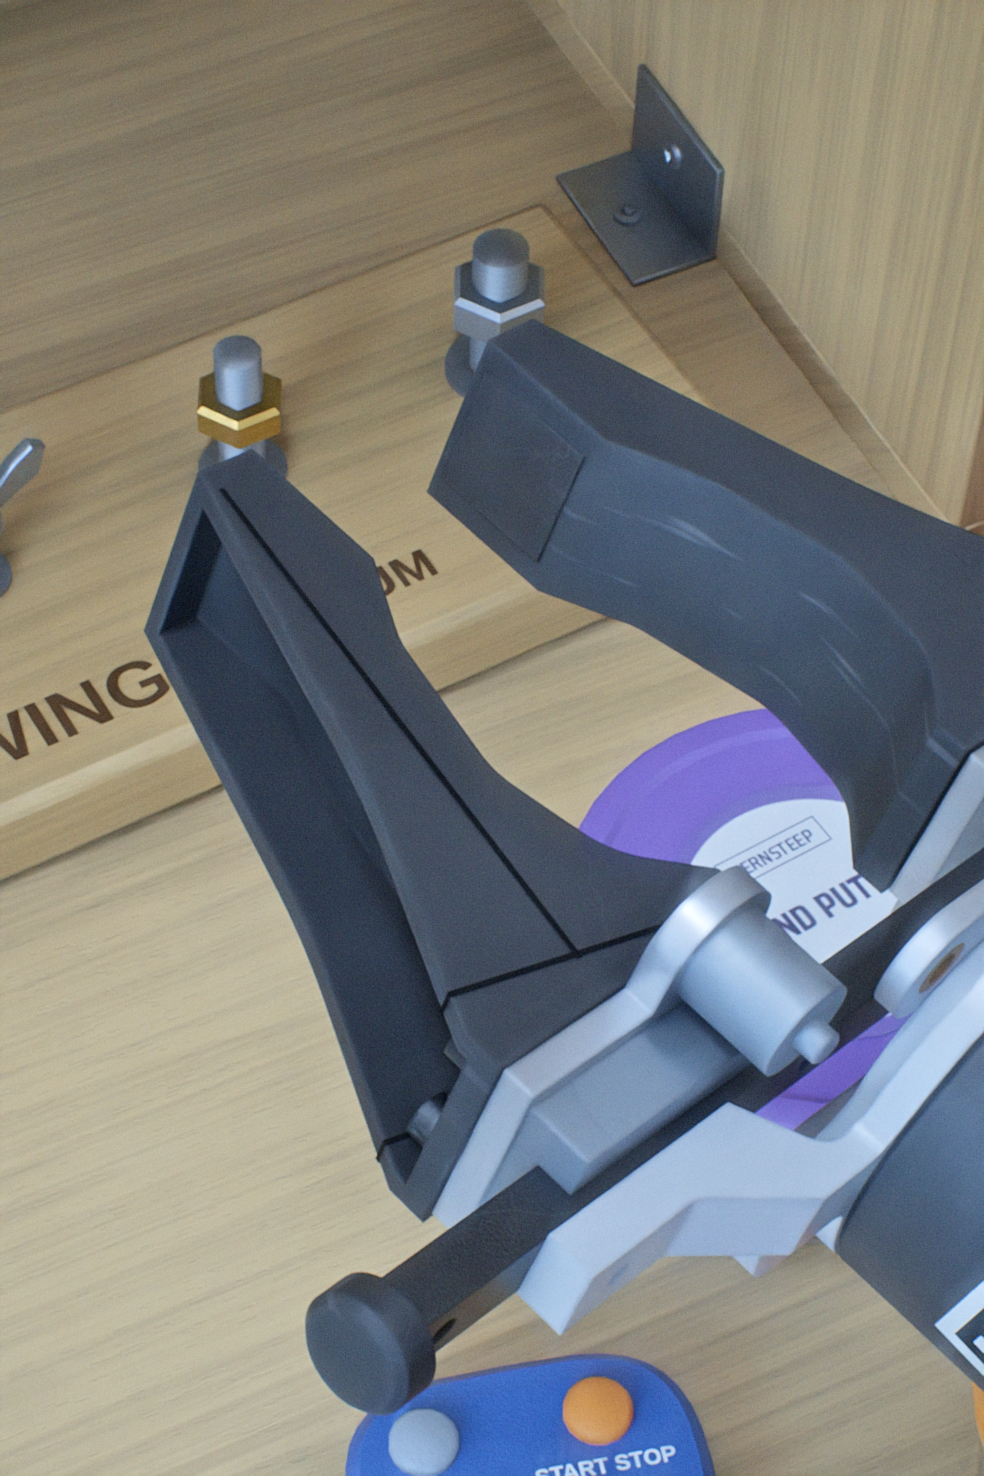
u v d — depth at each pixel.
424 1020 0.370
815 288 0.762
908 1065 0.354
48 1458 0.616
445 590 0.711
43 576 0.711
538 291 0.728
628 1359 0.614
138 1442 0.618
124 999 0.676
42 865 0.696
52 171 0.820
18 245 0.804
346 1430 0.621
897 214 0.714
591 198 0.815
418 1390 0.323
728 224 0.793
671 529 0.418
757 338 0.791
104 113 0.833
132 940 0.685
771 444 0.420
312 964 0.373
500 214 0.814
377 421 0.740
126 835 0.701
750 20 0.746
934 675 0.400
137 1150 0.655
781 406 0.778
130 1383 0.625
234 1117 0.660
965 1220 0.353
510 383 0.417
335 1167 0.654
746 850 0.637
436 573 0.713
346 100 0.837
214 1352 0.629
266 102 0.836
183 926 0.687
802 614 0.416
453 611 0.707
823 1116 0.378
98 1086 0.664
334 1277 0.639
